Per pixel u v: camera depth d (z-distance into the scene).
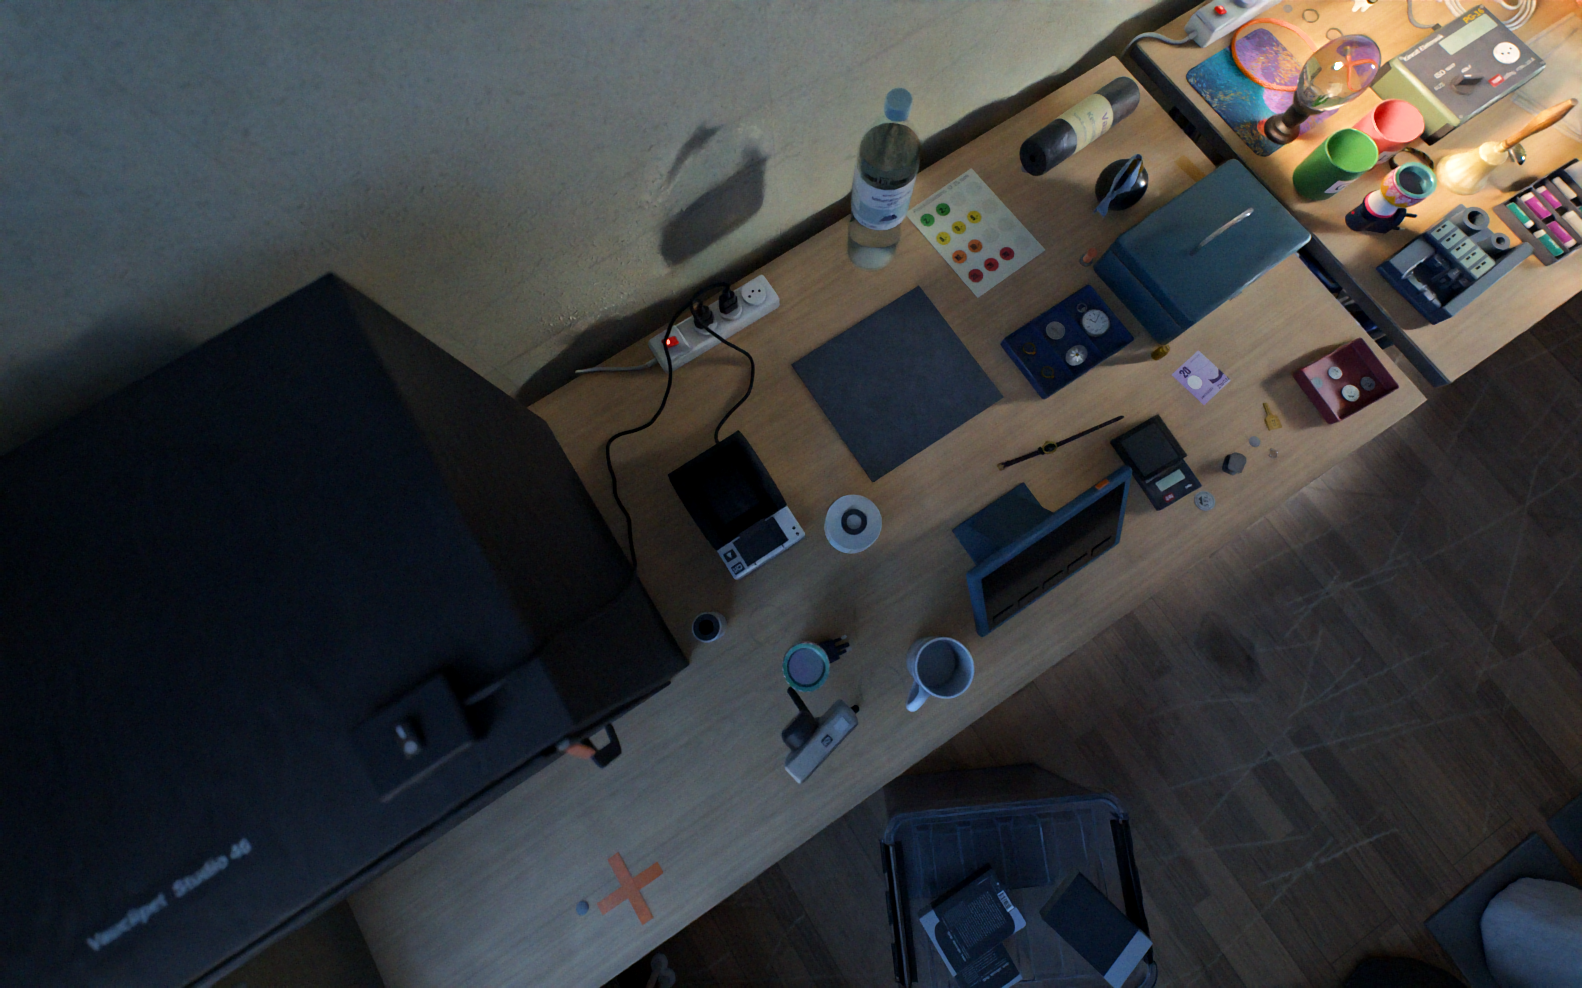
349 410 0.513
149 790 0.456
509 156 0.647
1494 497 1.687
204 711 0.467
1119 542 0.936
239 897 0.441
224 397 0.517
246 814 0.452
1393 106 1.005
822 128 0.899
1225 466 0.956
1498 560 1.654
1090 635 0.910
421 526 0.492
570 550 0.700
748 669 0.909
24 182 0.442
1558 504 1.680
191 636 0.478
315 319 0.530
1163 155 1.067
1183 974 1.474
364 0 0.464
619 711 0.652
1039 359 0.994
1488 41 1.034
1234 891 1.507
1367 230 1.030
